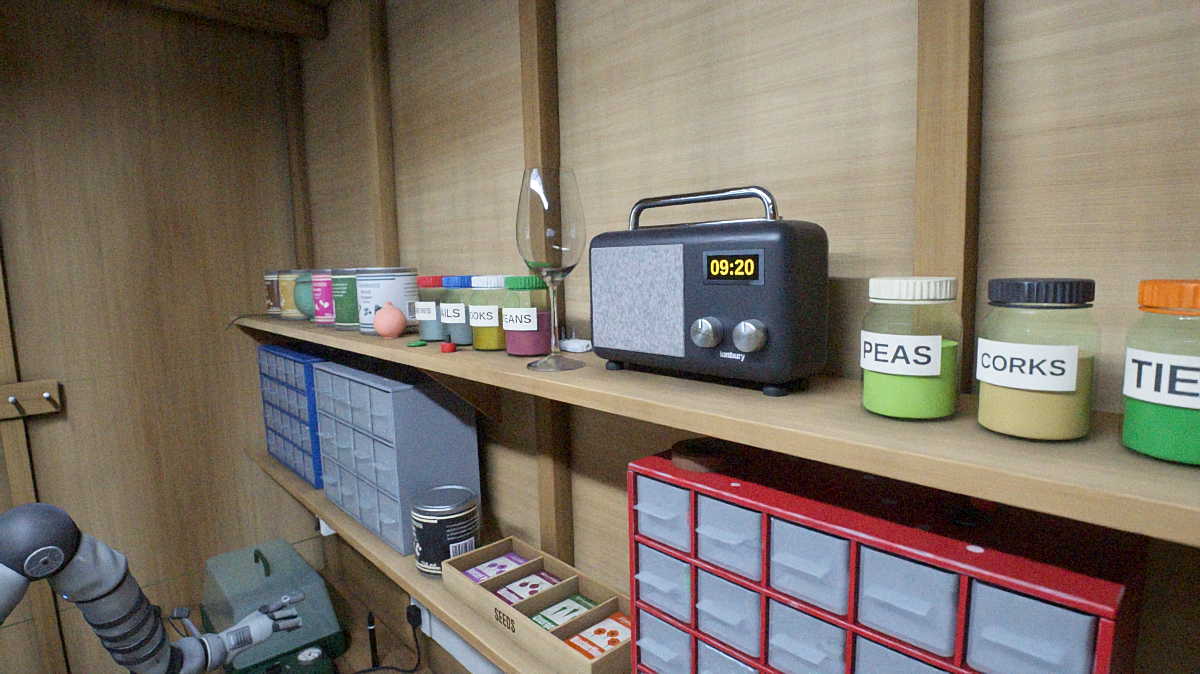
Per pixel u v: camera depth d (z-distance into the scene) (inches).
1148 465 13.72
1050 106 20.04
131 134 62.06
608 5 34.25
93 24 59.08
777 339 21.04
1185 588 18.63
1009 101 20.90
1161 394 13.52
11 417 55.58
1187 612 18.63
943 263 21.67
